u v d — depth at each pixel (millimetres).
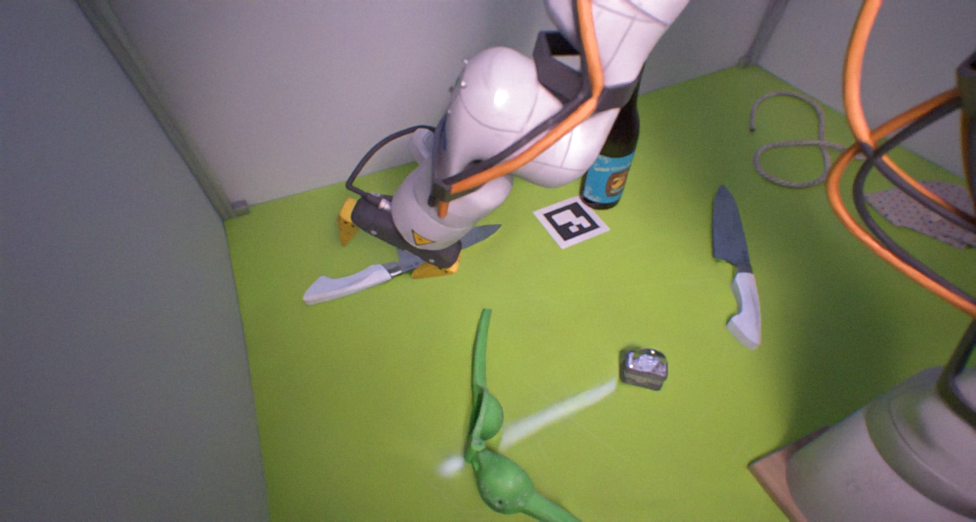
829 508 478
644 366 587
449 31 747
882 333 665
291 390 605
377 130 811
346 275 719
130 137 520
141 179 501
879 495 426
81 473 265
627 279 717
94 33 554
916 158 889
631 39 260
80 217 356
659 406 594
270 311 679
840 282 717
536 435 569
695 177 863
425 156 463
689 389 608
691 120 972
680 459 556
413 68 763
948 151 860
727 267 733
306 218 794
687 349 644
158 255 465
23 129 336
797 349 647
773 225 788
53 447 253
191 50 627
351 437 568
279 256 742
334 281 689
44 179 333
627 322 669
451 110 306
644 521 517
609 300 692
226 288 654
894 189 837
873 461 420
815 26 974
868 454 423
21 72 366
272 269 726
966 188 840
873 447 418
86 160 401
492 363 627
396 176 863
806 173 868
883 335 663
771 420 587
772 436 575
